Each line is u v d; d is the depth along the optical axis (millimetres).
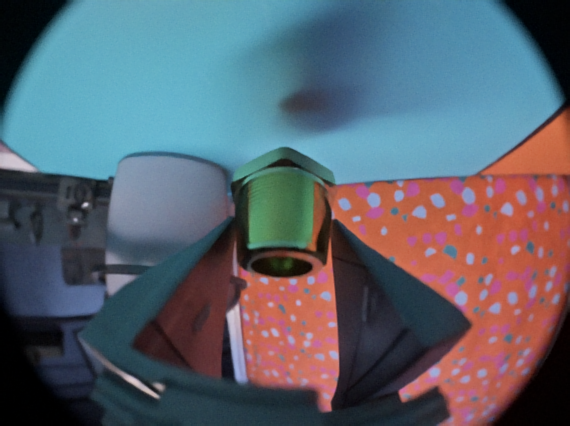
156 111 113
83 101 65
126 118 110
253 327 608
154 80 78
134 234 170
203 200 236
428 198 314
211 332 59
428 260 303
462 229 256
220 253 74
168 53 61
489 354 140
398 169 274
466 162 185
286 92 109
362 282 56
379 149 200
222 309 74
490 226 213
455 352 205
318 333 442
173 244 193
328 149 215
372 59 70
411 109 108
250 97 114
